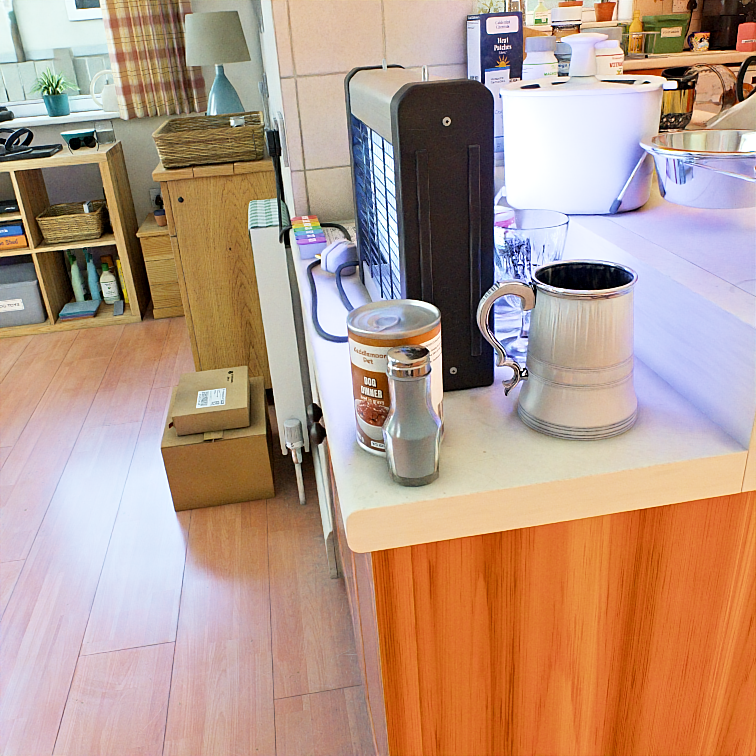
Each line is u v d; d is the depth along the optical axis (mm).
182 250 2190
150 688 1422
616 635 664
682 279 650
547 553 610
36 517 1973
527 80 962
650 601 653
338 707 1355
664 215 852
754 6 3663
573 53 871
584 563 621
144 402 2563
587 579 629
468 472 573
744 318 561
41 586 1716
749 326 551
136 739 1318
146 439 2323
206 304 2271
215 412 1901
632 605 651
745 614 680
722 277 648
